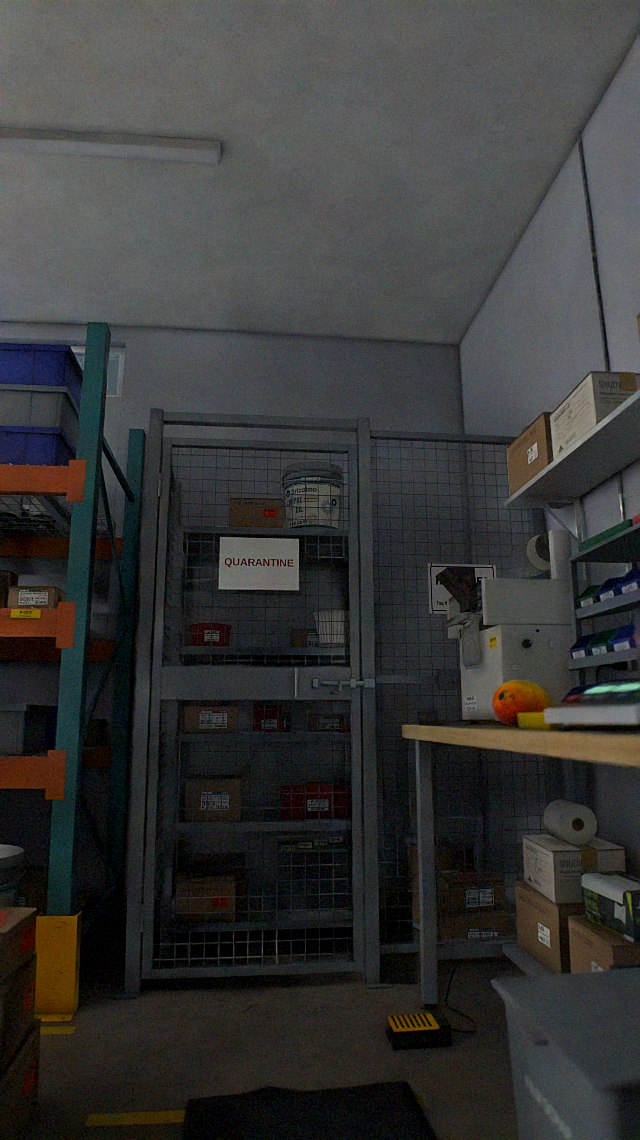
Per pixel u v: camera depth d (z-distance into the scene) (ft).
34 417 8.318
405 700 11.482
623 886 5.641
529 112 7.825
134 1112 5.076
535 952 6.699
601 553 6.434
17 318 11.971
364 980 7.748
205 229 9.818
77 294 11.316
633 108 6.950
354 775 8.103
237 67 7.255
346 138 8.226
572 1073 3.166
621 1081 2.918
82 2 6.488
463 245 10.184
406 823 11.073
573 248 8.338
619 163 7.247
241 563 8.458
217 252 10.326
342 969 7.643
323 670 8.316
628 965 5.132
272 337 12.571
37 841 10.382
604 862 6.417
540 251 9.316
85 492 7.962
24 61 7.103
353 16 6.690
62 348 8.499
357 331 12.534
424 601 11.871
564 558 6.925
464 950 7.131
